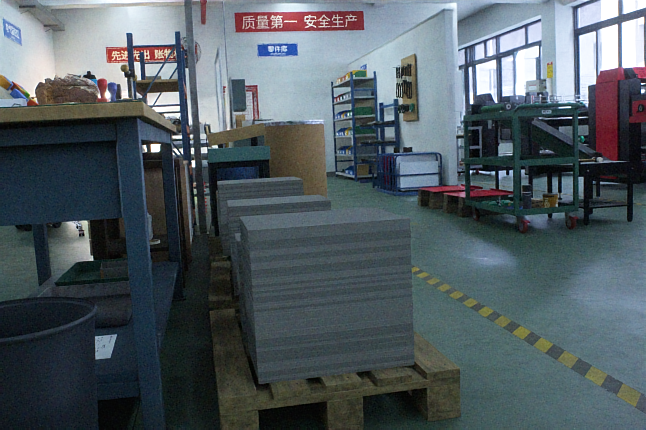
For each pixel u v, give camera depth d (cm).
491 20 1420.6
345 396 148.5
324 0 1074.3
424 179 769.1
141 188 142.4
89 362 119.7
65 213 144.7
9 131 136.3
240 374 157.1
